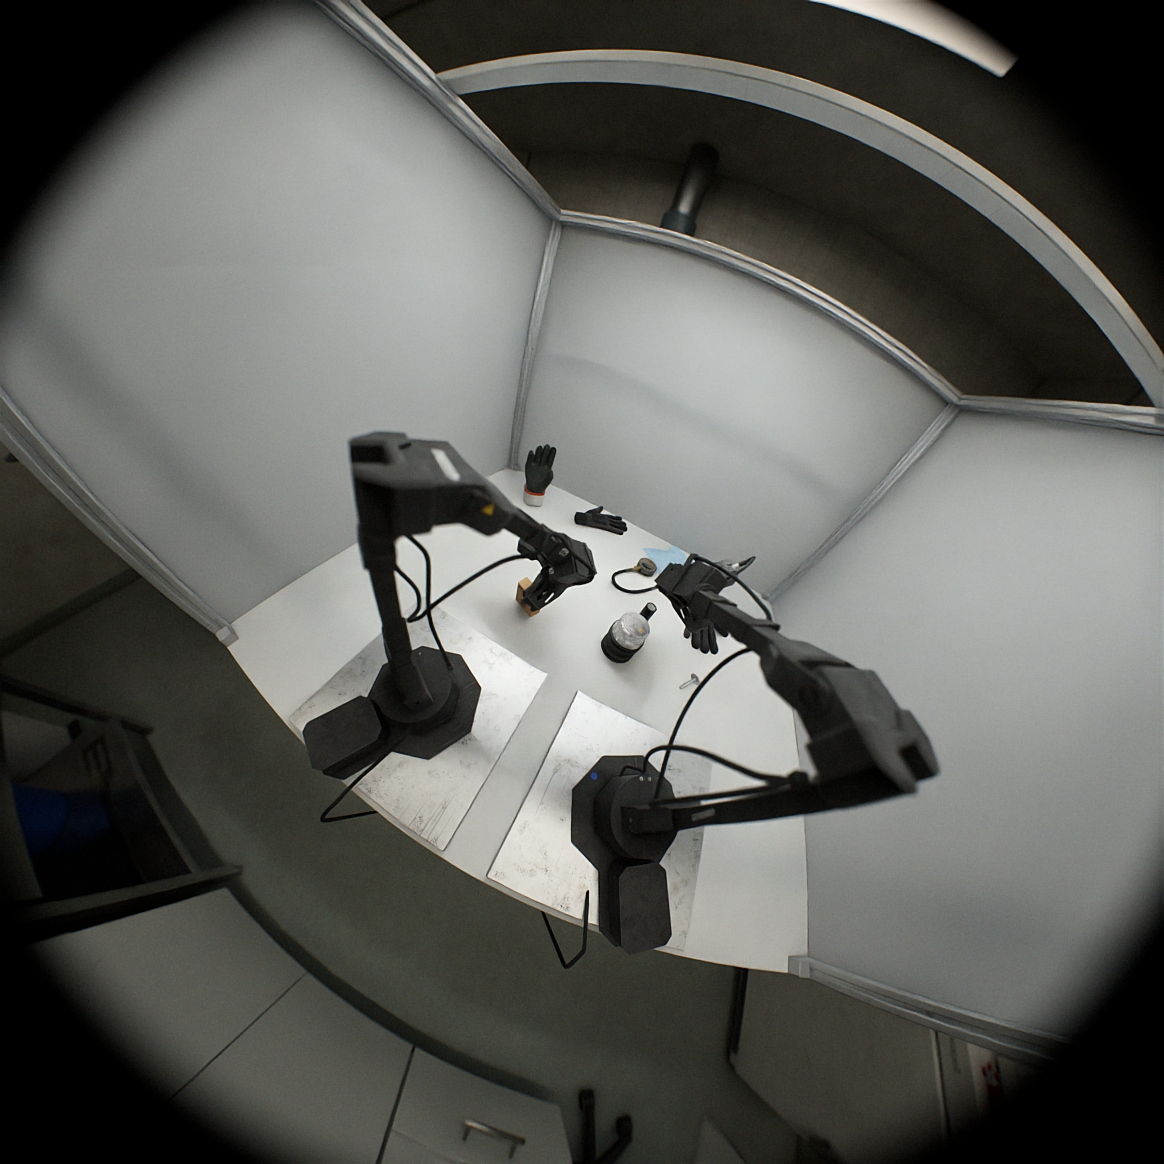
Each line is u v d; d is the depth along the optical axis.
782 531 0.867
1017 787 0.143
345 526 0.547
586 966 0.545
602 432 0.924
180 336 0.137
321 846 0.564
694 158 0.621
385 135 0.155
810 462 0.695
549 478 0.850
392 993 0.354
